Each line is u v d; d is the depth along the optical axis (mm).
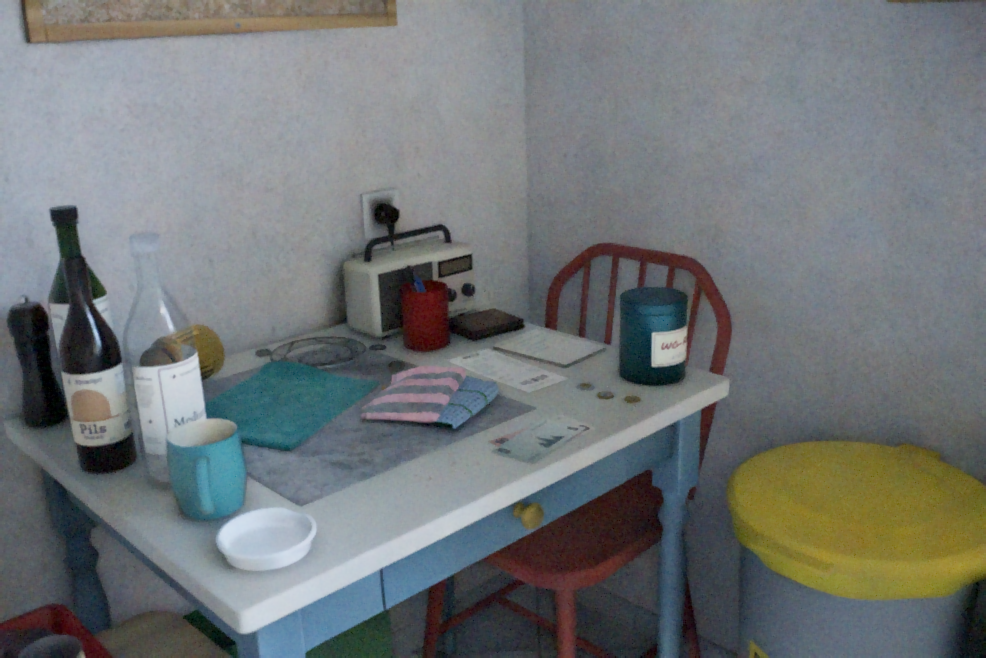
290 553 922
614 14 1696
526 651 1982
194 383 1077
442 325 1527
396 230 1733
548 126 1875
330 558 940
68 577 1436
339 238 1661
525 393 1342
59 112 1290
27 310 1234
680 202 1692
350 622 1011
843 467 1359
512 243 1963
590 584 1458
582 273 1904
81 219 1342
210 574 917
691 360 1759
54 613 1228
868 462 1371
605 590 2072
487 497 1056
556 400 1314
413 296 1502
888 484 1303
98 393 1104
